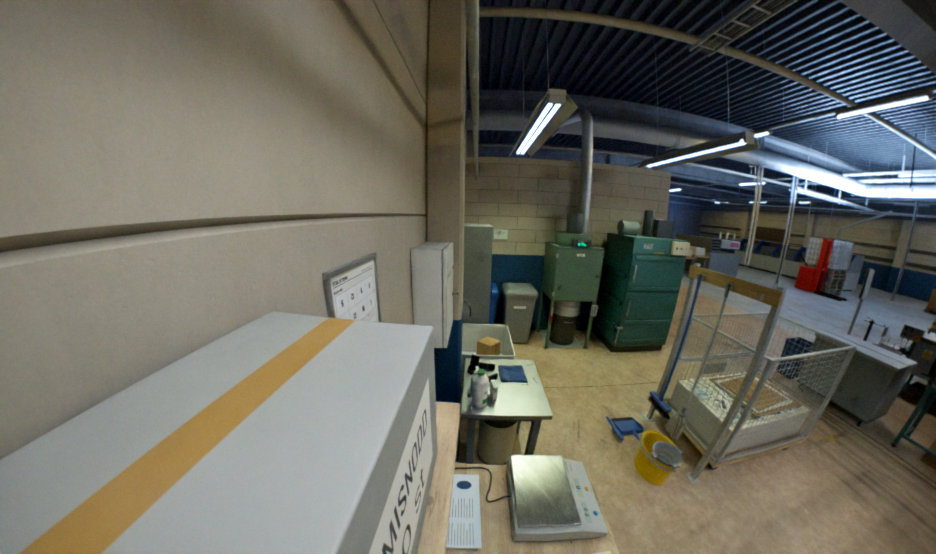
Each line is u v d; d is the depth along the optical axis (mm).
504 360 1697
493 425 1405
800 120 2380
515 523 652
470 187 3585
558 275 3133
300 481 75
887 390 881
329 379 142
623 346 3176
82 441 56
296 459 85
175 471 64
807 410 1108
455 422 315
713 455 1262
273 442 91
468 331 2363
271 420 103
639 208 3400
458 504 767
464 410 1226
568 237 3110
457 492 817
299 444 92
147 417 83
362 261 557
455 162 1200
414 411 157
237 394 116
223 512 56
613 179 3343
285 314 236
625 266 2985
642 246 2792
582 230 3349
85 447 55
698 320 1614
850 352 896
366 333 206
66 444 51
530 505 688
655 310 2961
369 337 199
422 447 181
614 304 3230
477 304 2387
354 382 141
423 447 185
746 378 1062
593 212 3496
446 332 1079
